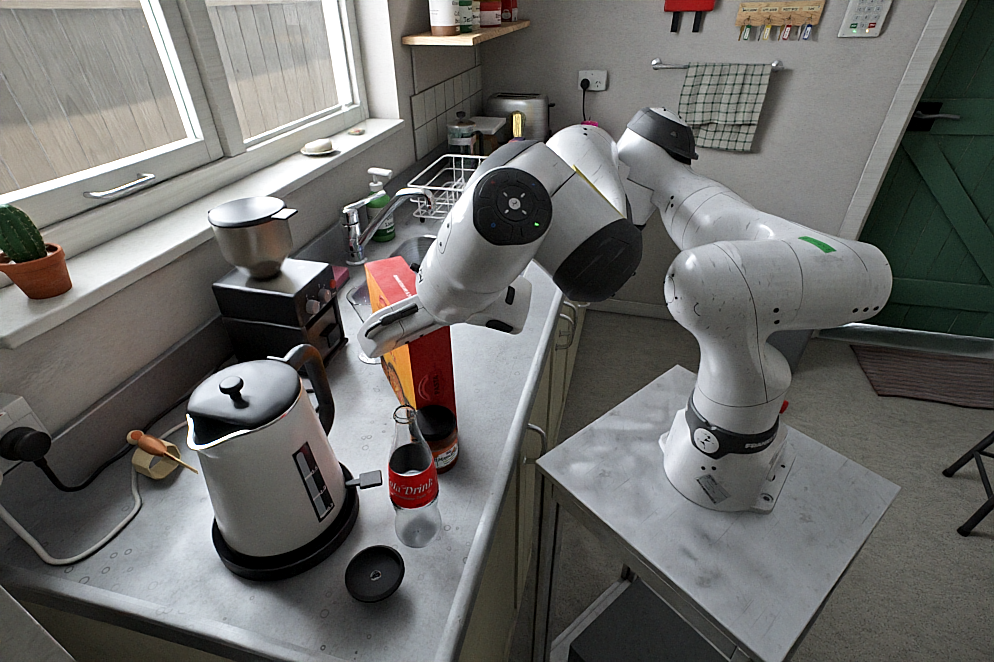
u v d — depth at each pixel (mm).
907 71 1909
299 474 575
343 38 1436
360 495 709
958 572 1558
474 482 727
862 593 1500
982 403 2147
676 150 778
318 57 3710
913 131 2134
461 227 431
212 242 922
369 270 807
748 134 2106
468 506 693
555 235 493
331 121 1402
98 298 713
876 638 1402
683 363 2397
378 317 564
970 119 2072
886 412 2116
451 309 528
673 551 691
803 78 2005
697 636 1165
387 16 1428
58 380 697
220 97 1021
